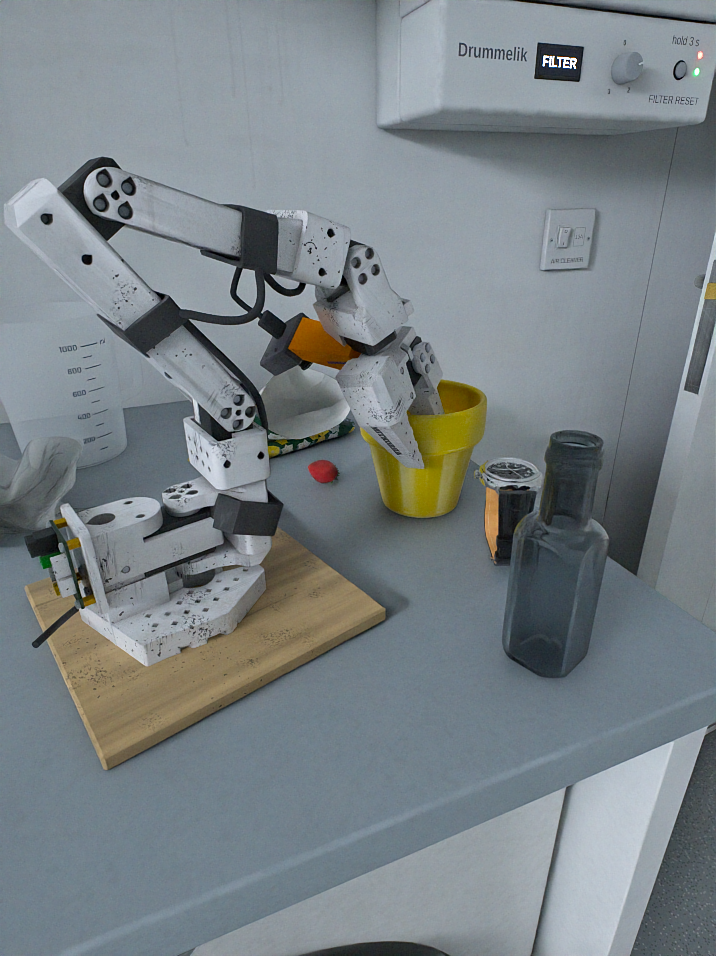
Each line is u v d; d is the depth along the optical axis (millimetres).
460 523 478
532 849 480
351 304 356
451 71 587
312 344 394
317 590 381
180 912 221
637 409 1114
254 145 694
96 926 215
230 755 281
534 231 880
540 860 493
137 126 643
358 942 435
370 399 372
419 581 406
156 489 540
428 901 450
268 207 727
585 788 458
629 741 300
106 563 312
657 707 304
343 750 283
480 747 284
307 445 619
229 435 334
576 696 312
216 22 633
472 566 422
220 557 362
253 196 715
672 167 927
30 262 656
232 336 773
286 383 646
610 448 1128
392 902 431
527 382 988
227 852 239
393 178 770
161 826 250
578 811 472
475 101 608
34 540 303
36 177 628
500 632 358
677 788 393
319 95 699
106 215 250
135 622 331
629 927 463
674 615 371
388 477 474
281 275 326
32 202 237
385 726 295
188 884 228
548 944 557
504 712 303
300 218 307
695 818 1180
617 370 1055
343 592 379
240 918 237
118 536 311
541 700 309
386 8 657
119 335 299
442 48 577
